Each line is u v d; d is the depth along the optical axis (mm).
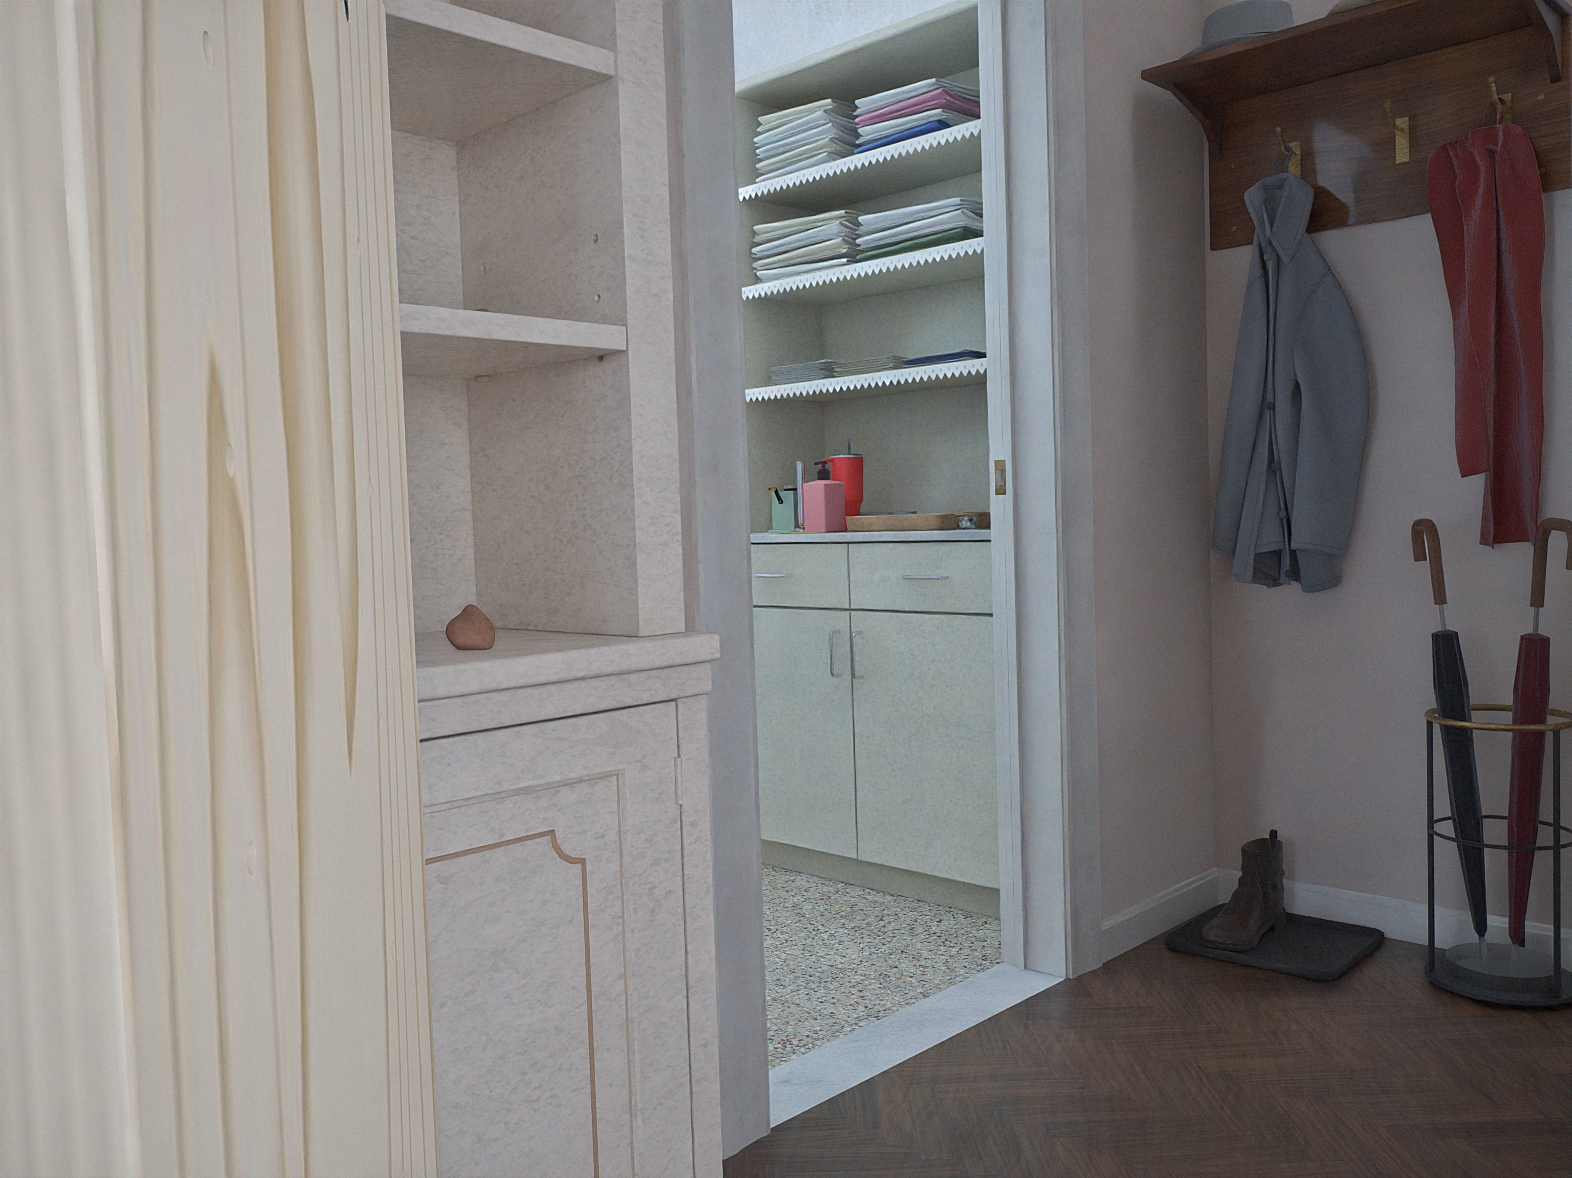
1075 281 2583
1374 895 2815
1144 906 2821
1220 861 3064
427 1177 374
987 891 3029
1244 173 2906
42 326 133
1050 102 2526
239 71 203
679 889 1399
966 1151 1921
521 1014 1256
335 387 276
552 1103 1284
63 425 134
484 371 1521
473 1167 1220
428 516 1566
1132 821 2795
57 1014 136
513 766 1247
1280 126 2759
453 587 1591
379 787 314
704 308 1872
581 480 1449
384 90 378
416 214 1549
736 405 1930
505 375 1540
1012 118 2582
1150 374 2828
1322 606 2861
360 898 281
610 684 1322
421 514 1559
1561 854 2561
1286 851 2951
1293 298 2726
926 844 3086
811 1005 2513
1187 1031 2331
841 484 3359
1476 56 2565
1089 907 2647
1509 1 2373
